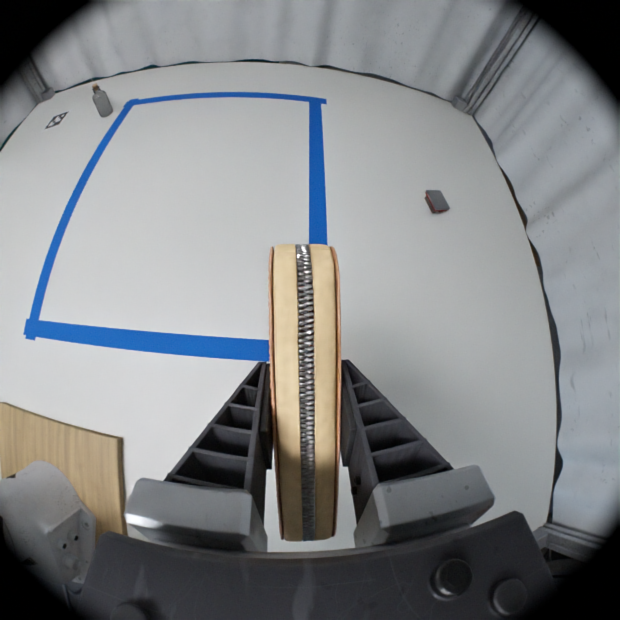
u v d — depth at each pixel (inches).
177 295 14.78
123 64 20.40
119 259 14.88
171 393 13.26
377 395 3.16
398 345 15.67
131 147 17.59
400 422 2.75
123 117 18.67
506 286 18.30
